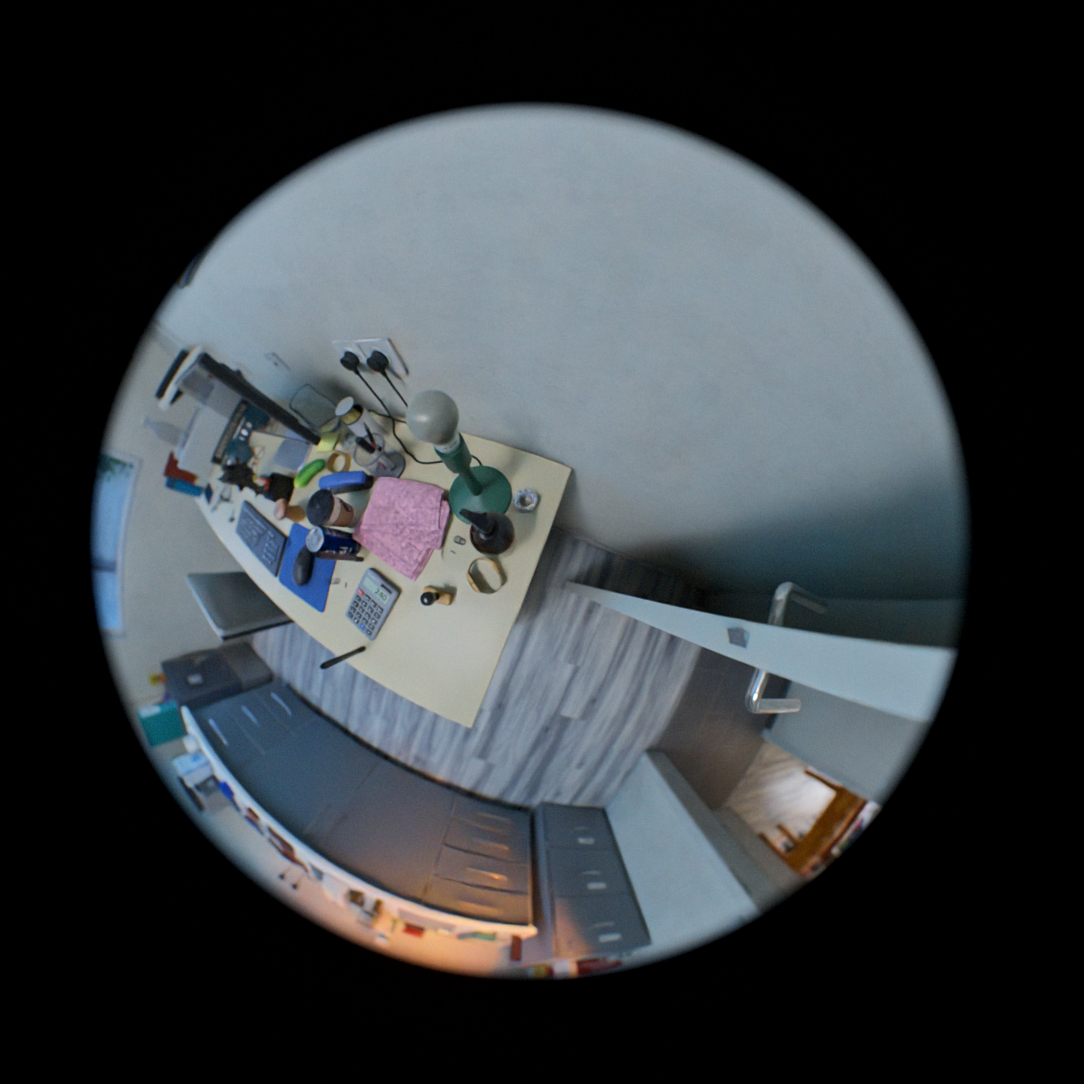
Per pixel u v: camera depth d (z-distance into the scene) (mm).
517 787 1000
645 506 546
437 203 64
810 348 75
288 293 129
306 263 91
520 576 453
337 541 374
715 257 64
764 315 82
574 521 929
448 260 129
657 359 187
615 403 279
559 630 1148
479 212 77
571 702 1092
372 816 528
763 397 153
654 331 157
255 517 445
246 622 368
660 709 1079
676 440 292
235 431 513
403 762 1006
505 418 411
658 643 1138
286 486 454
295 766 526
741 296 81
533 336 216
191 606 582
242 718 508
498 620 441
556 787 1001
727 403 189
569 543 1210
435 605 443
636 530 740
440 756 1026
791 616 594
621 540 928
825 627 422
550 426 390
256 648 1065
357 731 1026
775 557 441
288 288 120
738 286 75
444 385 358
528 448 497
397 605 441
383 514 433
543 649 1134
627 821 734
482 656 430
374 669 420
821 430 129
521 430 435
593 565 1195
